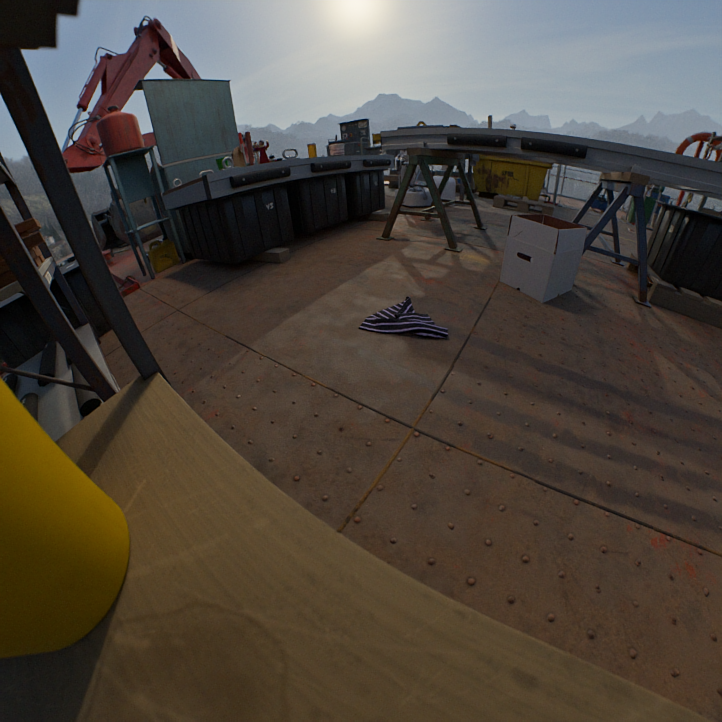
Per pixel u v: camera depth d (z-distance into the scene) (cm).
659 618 22.3
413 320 91.2
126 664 13.7
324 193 180.5
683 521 31.8
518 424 59.2
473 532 42.0
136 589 19.5
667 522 32.9
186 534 25.3
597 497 41.4
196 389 77.3
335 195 190.3
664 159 68.2
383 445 59.2
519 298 106.9
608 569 30.6
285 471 55.5
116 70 198.1
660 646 19.5
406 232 195.5
